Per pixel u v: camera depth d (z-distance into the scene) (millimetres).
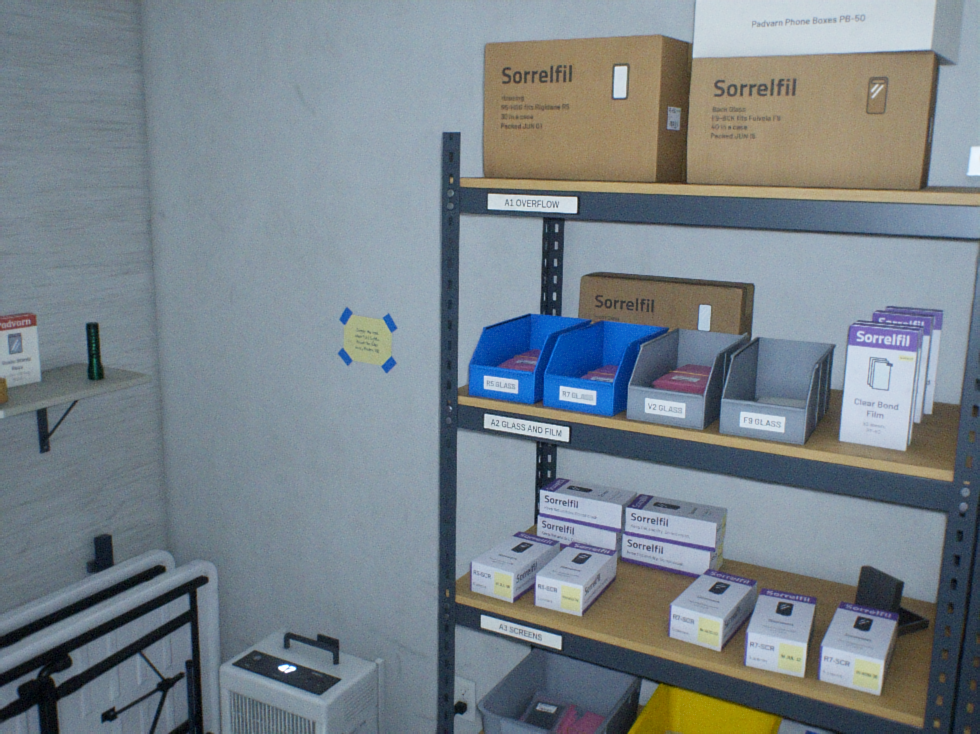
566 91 1698
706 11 1571
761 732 2031
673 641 1740
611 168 1680
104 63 2616
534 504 2353
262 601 2862
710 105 1566
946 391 1863
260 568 2843
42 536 2616
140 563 2804
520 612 1843
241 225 2652
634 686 2061
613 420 1681
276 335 2659
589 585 1848
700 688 1687
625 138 1658
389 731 2707
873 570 1791
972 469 1414
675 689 2104
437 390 2433
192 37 2622
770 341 1799
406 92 2329
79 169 2586
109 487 2794
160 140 2744
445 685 1958
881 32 1436
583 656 1791
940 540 1915
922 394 1681
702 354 1867
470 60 2232
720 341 1846
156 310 2869
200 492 2911
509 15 2167
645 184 1581
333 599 2724
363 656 2706
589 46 1664
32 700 2322
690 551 1998
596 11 2069
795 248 1954
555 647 1815
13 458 2512
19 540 2555
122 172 2708
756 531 2094
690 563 2003
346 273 2508
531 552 1963
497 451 2378
